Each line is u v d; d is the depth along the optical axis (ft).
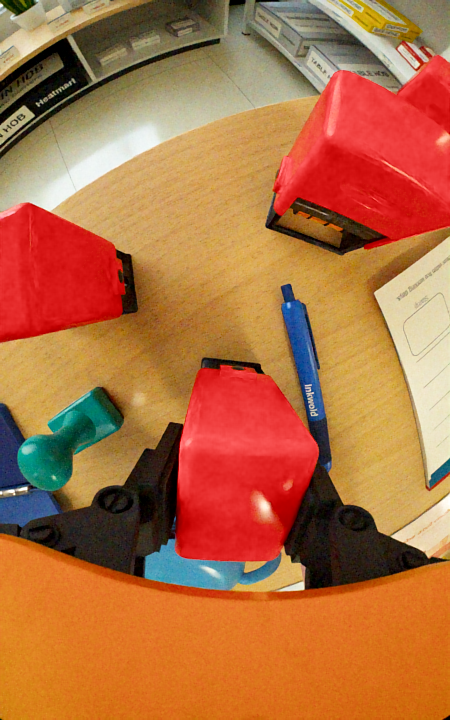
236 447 0.198
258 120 0.409
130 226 0.448
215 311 0.483
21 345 0.482
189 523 0.208
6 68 0.939
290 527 0.216
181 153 0.422
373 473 0.571
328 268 0.473
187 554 0.220
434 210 0.178
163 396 0.511
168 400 0.513
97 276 0.296
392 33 0.789
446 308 0.465
